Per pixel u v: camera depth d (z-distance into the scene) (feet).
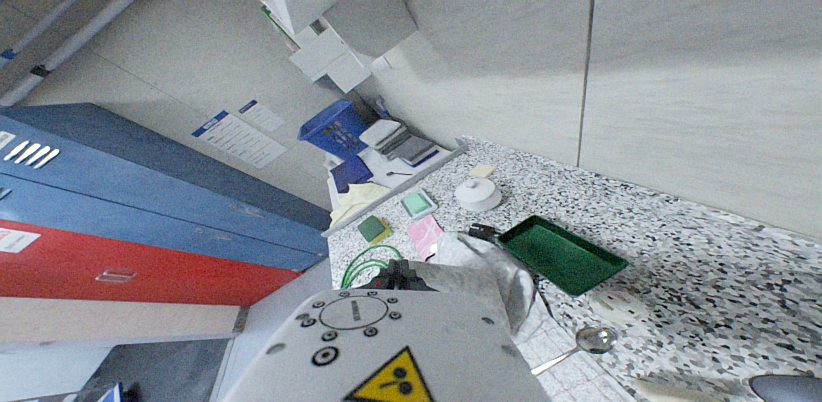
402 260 0.617
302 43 2.398
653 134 0.682
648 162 0.777
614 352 0.729
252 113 4.324
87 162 2.935
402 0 1.036
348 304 0.314
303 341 0.230
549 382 0.747
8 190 2.843
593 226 1.030
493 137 1.542
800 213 0.566
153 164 3.349
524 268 0.986
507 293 0.929
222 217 4.256
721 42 0.432
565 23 0.609
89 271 4.061
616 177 0.958
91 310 4.441
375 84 2.875
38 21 2.708
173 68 3.512
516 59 0.836
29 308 3.934
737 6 0.385
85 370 8.544
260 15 3.445
